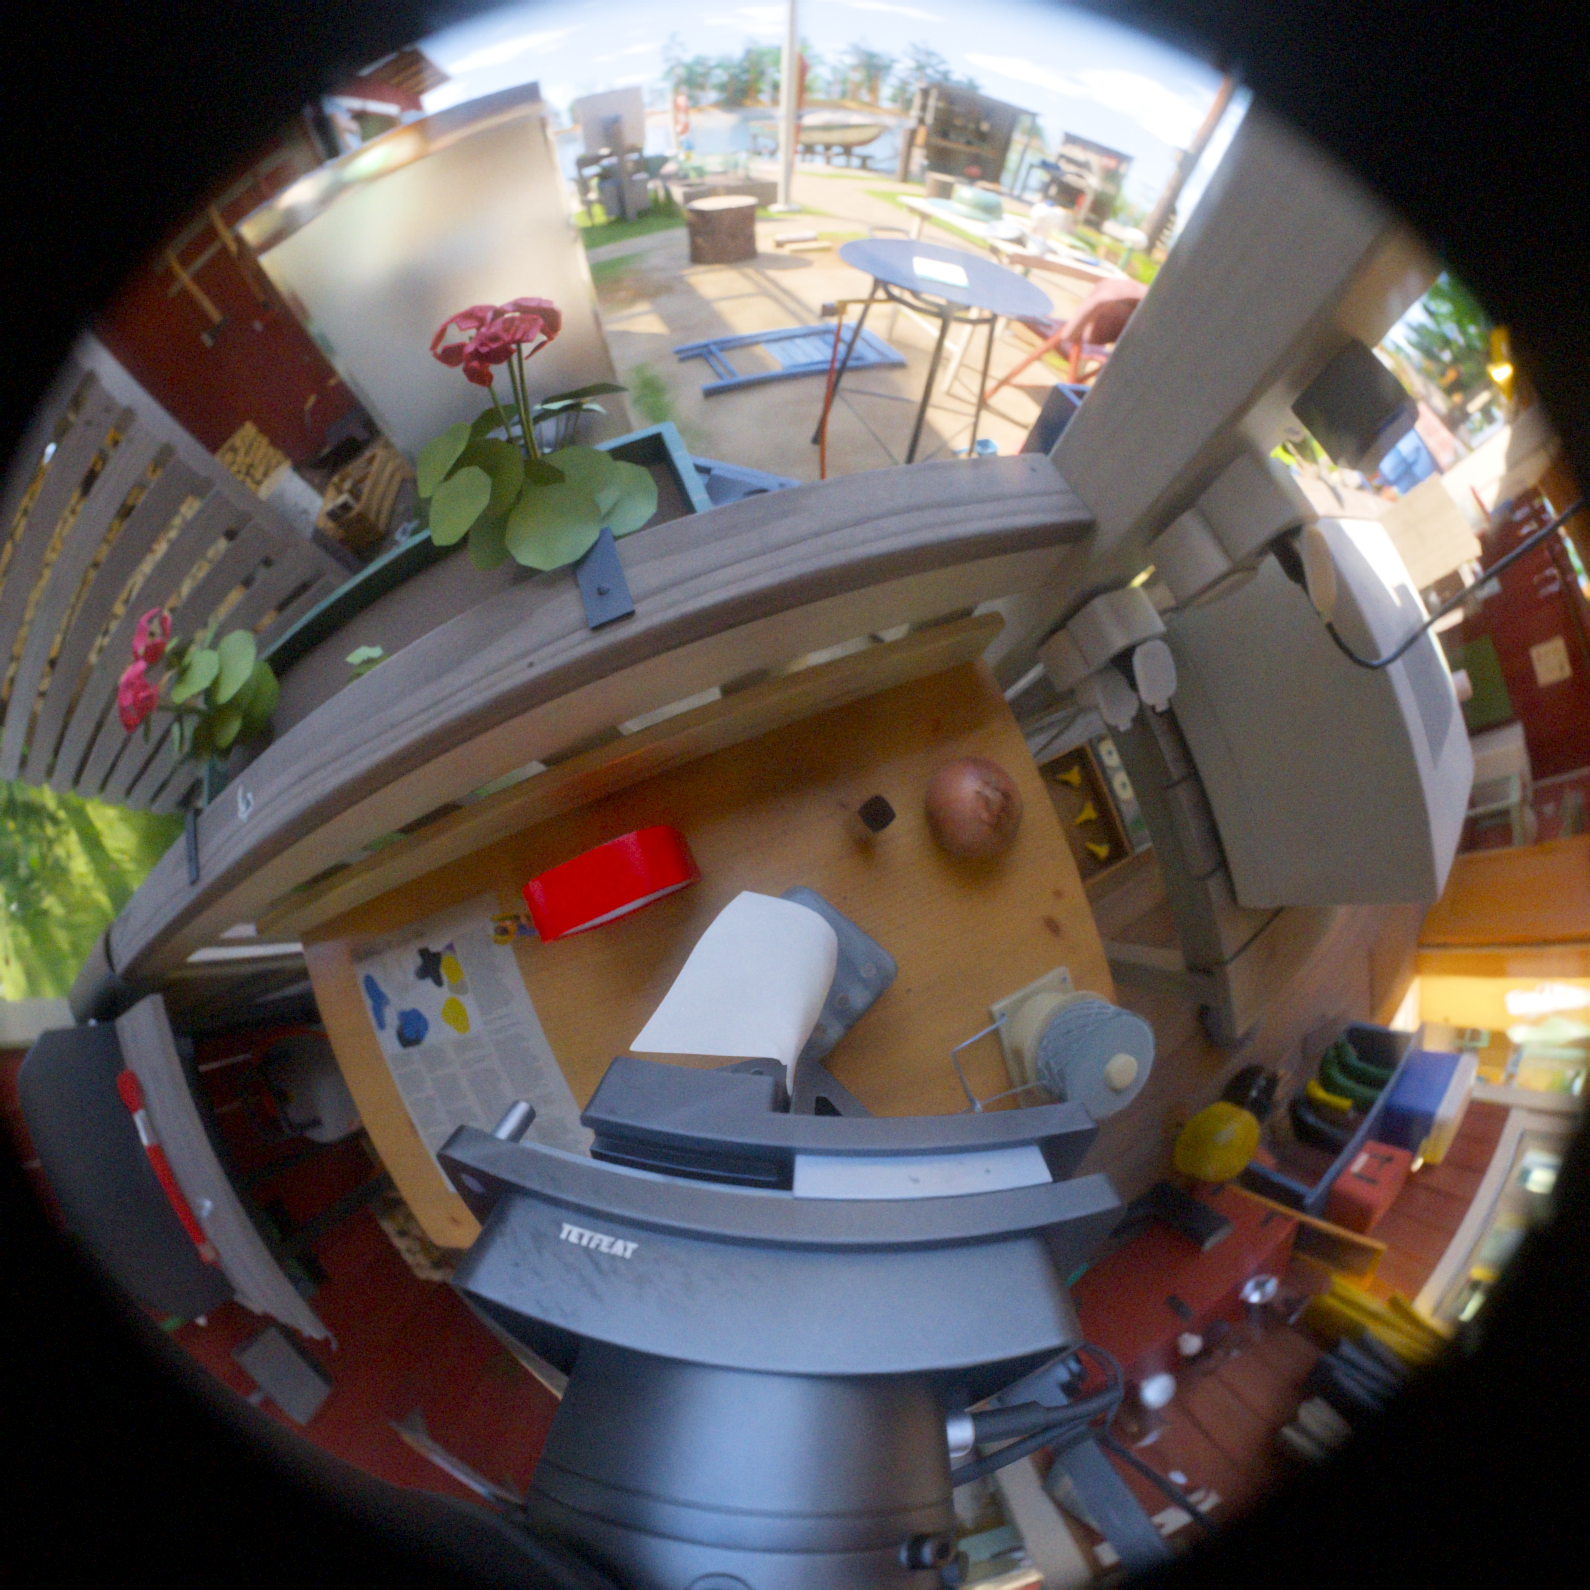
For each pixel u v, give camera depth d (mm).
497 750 266
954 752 390
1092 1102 238
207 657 182
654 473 327
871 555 230
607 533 225
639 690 278
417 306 385
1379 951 1059
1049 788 850
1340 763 195
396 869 312
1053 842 380
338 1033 328
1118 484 212
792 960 161
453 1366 513
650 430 303
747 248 1531
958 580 285
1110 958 574
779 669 358
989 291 547
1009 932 367
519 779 1101
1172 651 334
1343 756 191
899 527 233
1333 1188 486
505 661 216
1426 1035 962
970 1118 65
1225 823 332
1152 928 1078
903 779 385
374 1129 312
